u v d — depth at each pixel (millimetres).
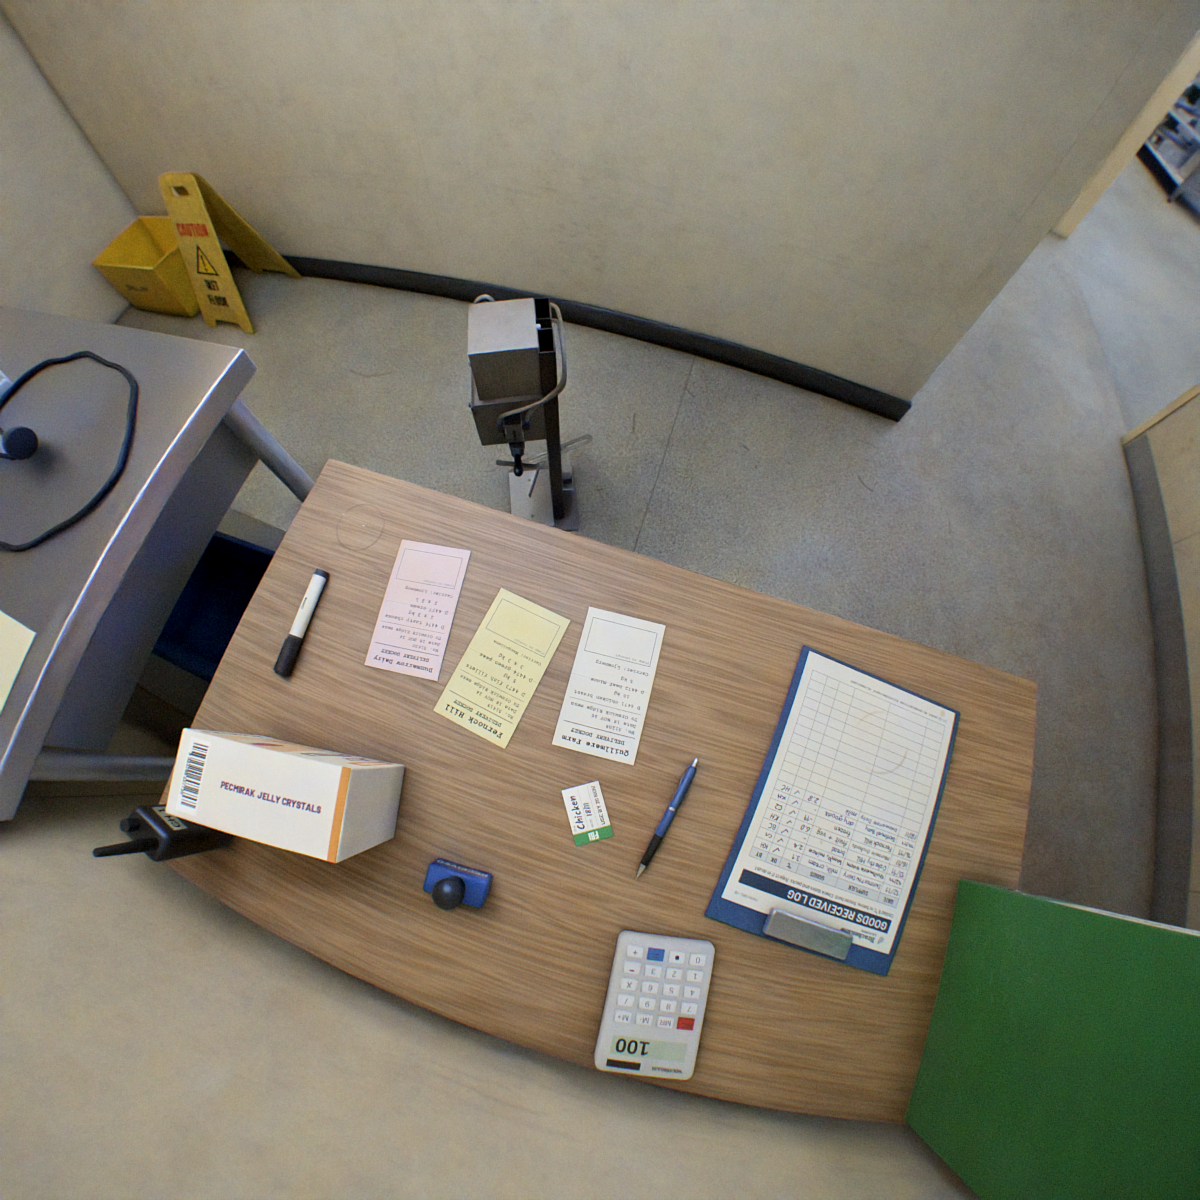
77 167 1370
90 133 1320
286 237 1697
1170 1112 154
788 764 507
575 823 488
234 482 663
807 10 697
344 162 1331
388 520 617
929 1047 377
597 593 584
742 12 740
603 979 428
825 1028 401
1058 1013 270
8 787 346
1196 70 1196
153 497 469
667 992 409
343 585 584
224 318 1714
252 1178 176
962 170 849
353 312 1773
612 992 411
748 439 1553
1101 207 2491
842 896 451
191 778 368
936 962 421
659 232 1304
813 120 892
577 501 1462
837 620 573
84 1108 163
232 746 382
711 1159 304
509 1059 396
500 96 1049
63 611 400
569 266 1516
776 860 469
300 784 372
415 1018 414
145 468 464
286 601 575
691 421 1575
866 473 1516
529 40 903
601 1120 335
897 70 732
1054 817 1101
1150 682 1238
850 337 1390
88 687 490
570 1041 403
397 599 576
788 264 1254
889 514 1461
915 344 1312
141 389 508
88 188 1453
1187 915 853
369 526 614
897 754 508
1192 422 1276
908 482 1507
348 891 455
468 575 591
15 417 500
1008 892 381
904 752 508
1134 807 1091
